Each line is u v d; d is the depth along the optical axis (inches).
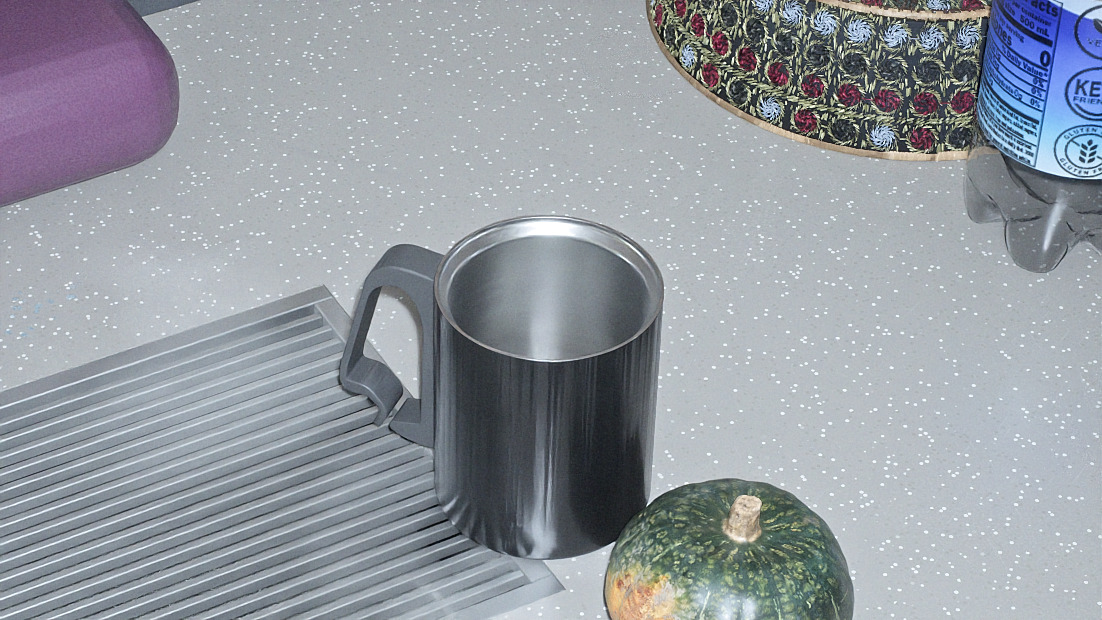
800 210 40.66
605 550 35.25
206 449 36.50
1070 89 37.43
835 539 33.27
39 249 39.52
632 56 43.51
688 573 32.31
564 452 33.82
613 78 43.05
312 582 34.81
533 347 36.12
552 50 43.58
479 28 43.98
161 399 37.22
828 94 41.39
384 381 36.10
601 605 34.52
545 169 41.25
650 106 42.52
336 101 42.40
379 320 38.54
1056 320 38.91
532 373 33.01
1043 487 36.34
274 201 40.50
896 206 40.79
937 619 34.49
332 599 34.73
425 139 41.73
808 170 41.39
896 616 34.51
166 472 36.25
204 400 37.22
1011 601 34.76
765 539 32.81
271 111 42.17
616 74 43.13
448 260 34.33
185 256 39.49
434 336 34.26
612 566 33.18
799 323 38.72
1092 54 37.00
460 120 42.12
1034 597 34.82
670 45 43.36
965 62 40.89
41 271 39.15
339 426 36.95
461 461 34.50
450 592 34.86
